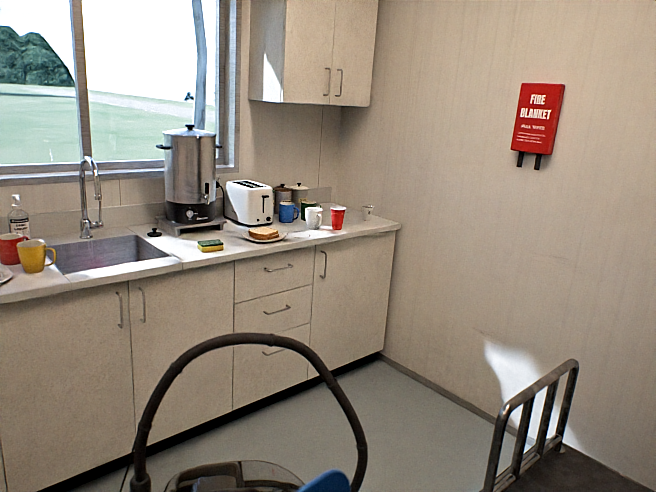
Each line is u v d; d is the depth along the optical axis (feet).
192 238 7.381
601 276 6.824
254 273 7.311
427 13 8.280
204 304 6.876
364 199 9.963
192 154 7.207
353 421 5.044
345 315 8.905
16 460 5.731
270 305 7.675
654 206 6.239
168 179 7.383
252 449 7.471
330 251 8.238
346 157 10.174
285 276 7.726
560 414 6.332
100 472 6.741
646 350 6.537
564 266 7.181
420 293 9.234
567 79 6.792
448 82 8.169
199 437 7.646
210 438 7.641
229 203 8.410
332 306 8.617
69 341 5.782
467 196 8.205
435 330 9.095
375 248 8.978
